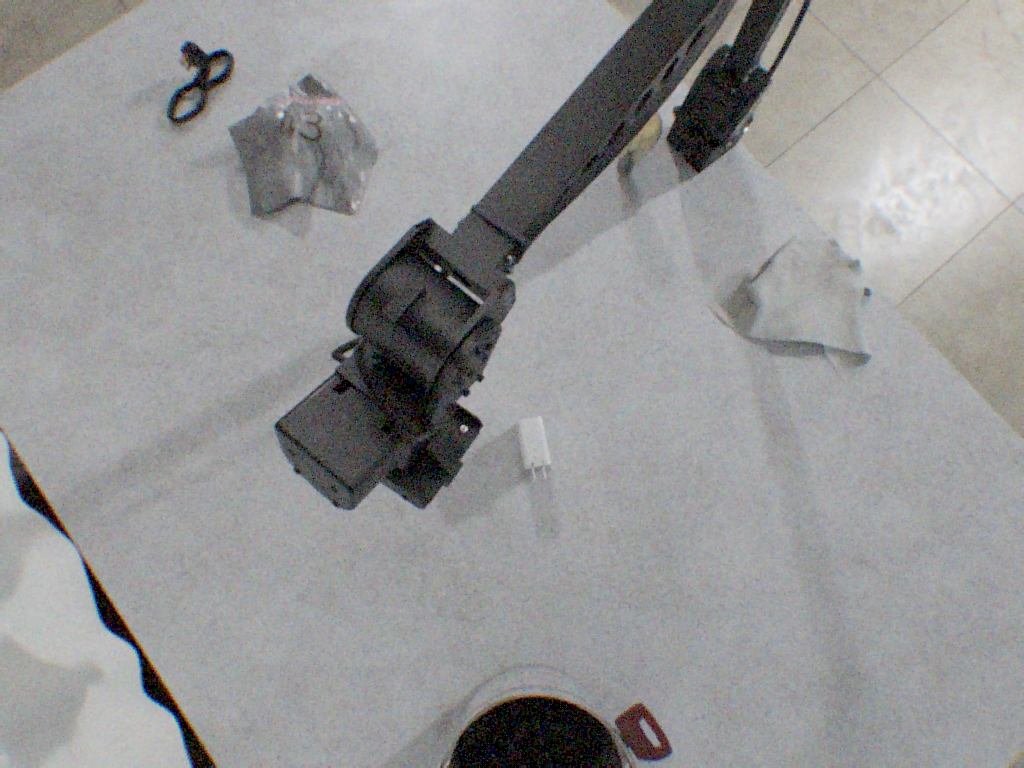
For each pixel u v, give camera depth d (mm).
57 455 780
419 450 415
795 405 796
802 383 802
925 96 1734
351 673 732
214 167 858
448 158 862
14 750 547
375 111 875
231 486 774
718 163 862
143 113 873
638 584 753
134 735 659
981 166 1693
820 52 1760
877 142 1706
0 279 825
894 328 816
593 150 295
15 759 545
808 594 751
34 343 808
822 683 732
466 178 856
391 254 274
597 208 848
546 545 761
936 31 1774
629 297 823
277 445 784
